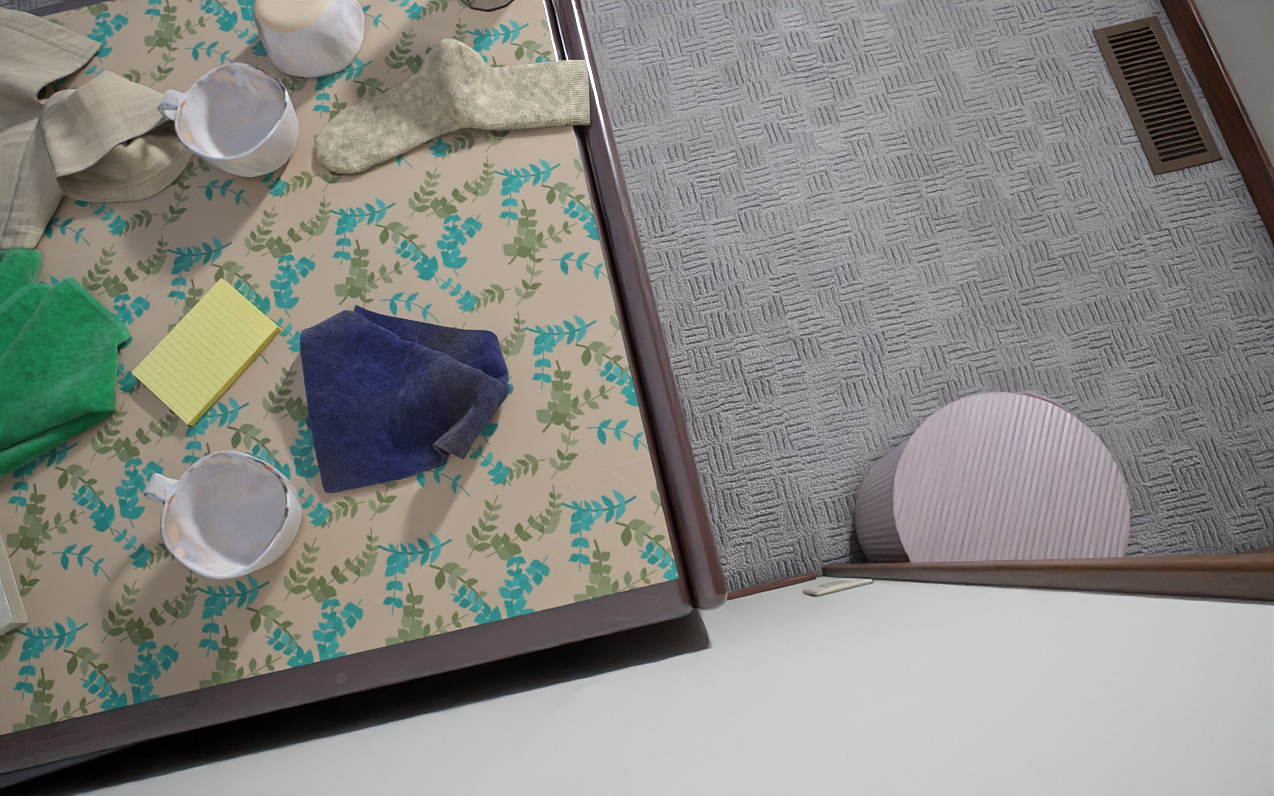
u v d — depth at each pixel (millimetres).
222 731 985
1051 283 1466
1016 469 1060
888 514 1114
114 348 695
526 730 447
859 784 217
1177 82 1546
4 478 688
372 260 719
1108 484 1049
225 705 635
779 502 1398
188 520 638
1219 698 216
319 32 727
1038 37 1590
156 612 653
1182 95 1539
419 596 645
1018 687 281
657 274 1512
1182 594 378
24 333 687
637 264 708
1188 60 1557
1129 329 1438
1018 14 1605
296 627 645
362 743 555
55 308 699
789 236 1516
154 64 782
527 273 708
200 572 603
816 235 1513
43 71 774
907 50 1598
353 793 376
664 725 367
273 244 728
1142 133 1524
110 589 660
